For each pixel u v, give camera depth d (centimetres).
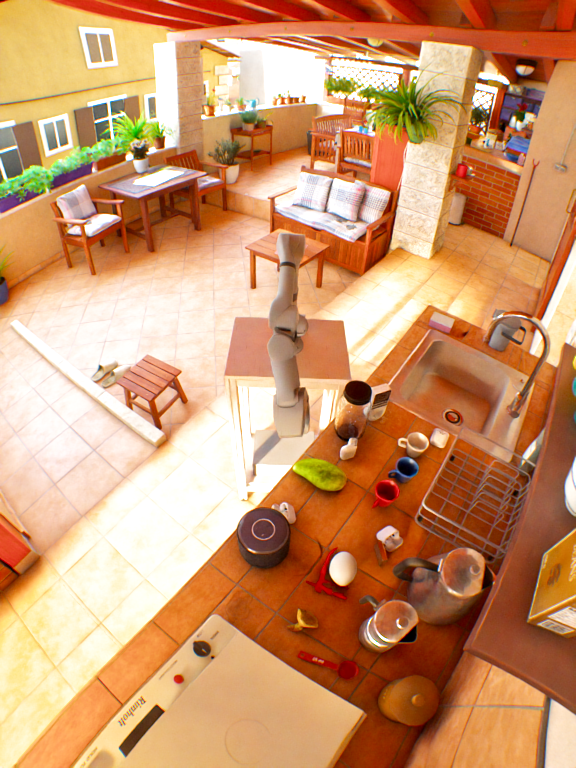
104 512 187.3
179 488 200.8
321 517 98.4
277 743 55.6
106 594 157.4
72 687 124.3
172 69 403.0
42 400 251.8
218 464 212.4
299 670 71.7
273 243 354.9
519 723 37.7
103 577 163.1
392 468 109.1
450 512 99.5
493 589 39.8
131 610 153.8
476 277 367.3
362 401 102.3
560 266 259.9
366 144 448.5
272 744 55.4
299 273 404.3
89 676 128.7
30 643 133.9
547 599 33.9
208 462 212.9
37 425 233.7
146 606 156.2
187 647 71.6
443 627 77.9
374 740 60.2
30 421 236.7
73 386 261.0
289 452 189.7
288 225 406.1
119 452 215.5
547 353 104.4
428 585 76.5
